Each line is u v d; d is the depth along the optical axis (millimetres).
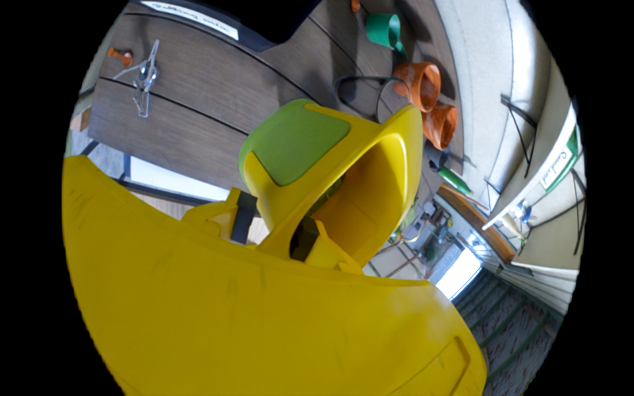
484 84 255
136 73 90
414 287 64
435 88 334
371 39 261
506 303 1150
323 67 283
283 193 77
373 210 150
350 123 87
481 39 144
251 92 249
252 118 277
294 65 256
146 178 563
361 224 148
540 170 93
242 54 201
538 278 353
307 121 105
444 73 355
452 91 394
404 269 1286
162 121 177
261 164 101
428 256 6585
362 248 137
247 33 113
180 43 124
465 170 850
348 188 174
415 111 82
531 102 110
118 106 88
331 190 171
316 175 72
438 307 58
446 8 154
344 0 202
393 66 346
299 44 235
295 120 113
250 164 113
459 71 315
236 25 97
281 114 127
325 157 76
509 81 155
